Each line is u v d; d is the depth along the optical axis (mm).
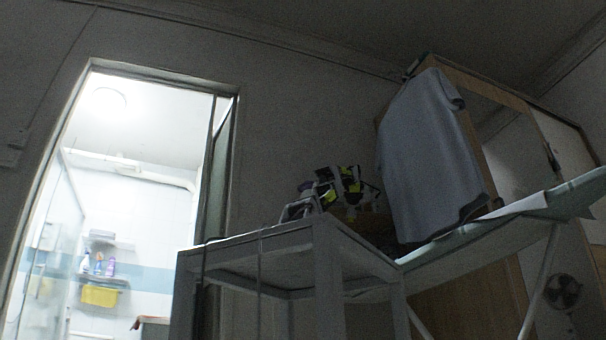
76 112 2853
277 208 1593
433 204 1229
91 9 1812
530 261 1177
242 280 801
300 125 1923
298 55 2260
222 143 1919
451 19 2205
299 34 2279
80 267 2628
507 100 1836
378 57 2471
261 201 1582
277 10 2152
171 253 3205
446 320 1295
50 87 1454
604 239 1580
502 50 2419
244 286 800
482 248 819
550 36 2267
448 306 1304
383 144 1638
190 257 666
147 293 2922
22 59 1463
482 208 1248
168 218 3377
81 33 1691
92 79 2540
